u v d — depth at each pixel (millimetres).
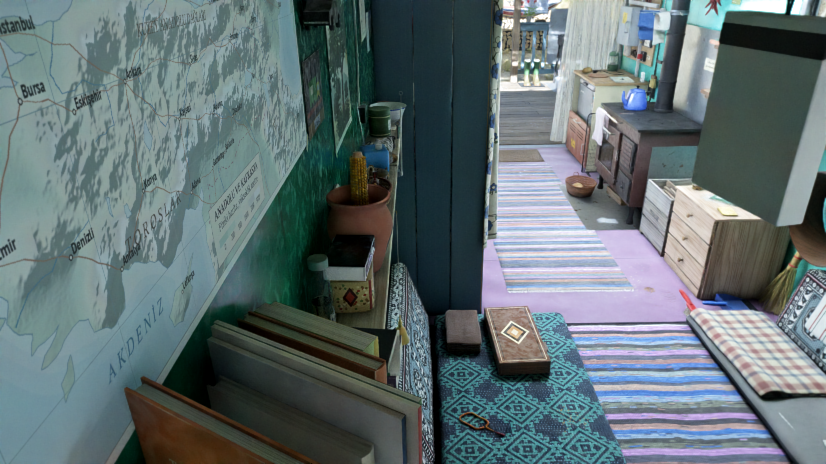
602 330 2923
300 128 922
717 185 322
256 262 671
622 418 2356
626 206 4418
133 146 378
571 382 2432
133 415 356
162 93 423
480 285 3010
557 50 8905
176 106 447
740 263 3089
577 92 5553
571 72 5616
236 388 493
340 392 430
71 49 312
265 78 711
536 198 4610
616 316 3053
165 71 429
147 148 398
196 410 335
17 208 268
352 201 1129
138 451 388
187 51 471
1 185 258
